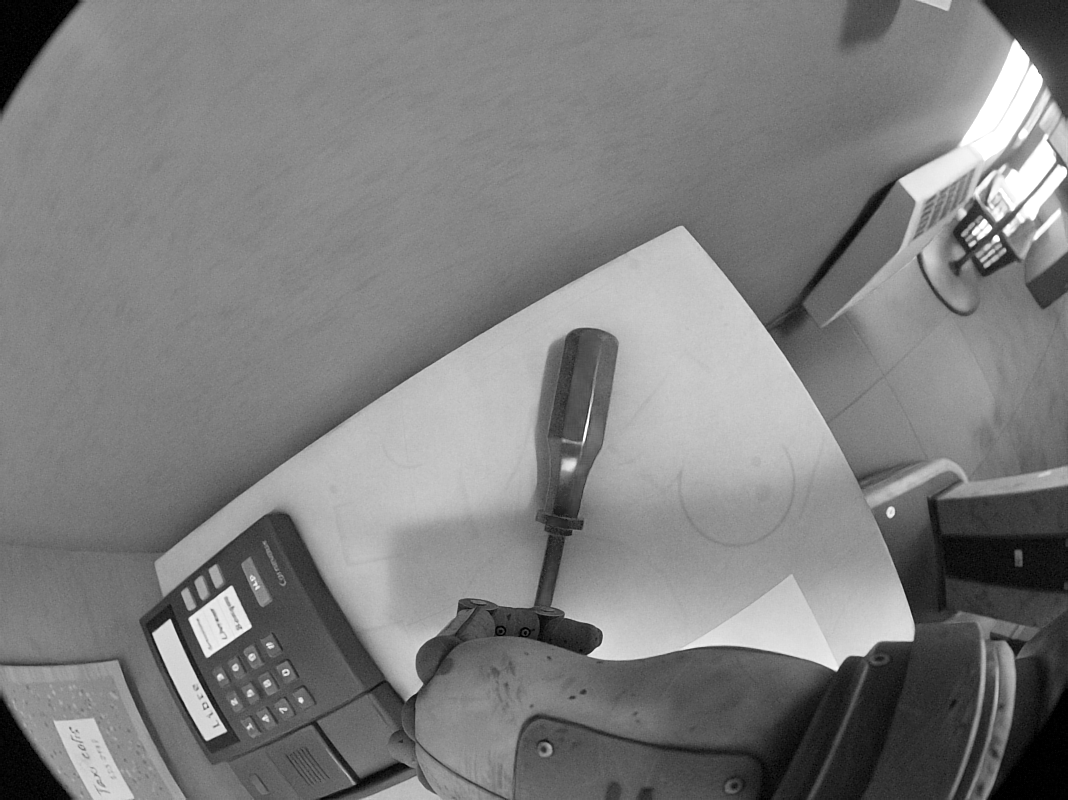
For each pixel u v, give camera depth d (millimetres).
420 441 264
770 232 397
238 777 173
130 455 188
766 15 124
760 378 229
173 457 222
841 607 185
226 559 230
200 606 215
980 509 406
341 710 208
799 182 314
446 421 263
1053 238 496
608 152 196
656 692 51
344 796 169
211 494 297
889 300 890
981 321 786
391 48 99
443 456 258
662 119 185
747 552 208
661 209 269
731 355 236
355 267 187
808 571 196
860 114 233
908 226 398
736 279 488
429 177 162
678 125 193
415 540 249
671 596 212
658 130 192
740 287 528
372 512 259
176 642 201
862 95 206
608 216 251
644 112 176
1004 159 813
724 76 165
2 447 89
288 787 176
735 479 219
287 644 211
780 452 217
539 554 233
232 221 124
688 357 241
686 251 257
